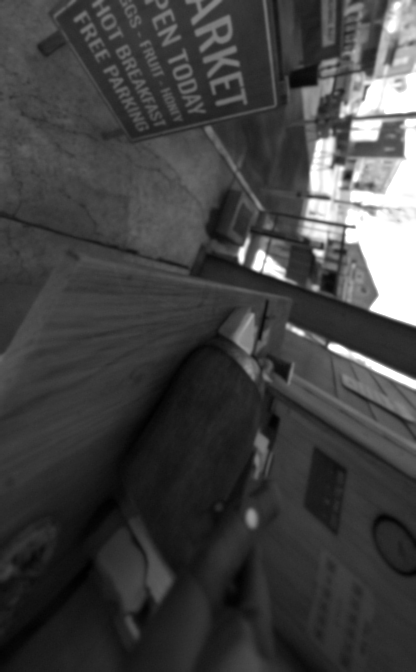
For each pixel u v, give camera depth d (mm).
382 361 1063
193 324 311
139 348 222
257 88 636
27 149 753
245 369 260
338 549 1245
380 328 1129
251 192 2705
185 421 205
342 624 1091
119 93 773
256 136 2589
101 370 185
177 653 69
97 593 182
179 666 66
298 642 1122
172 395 235
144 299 219
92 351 175
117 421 208
